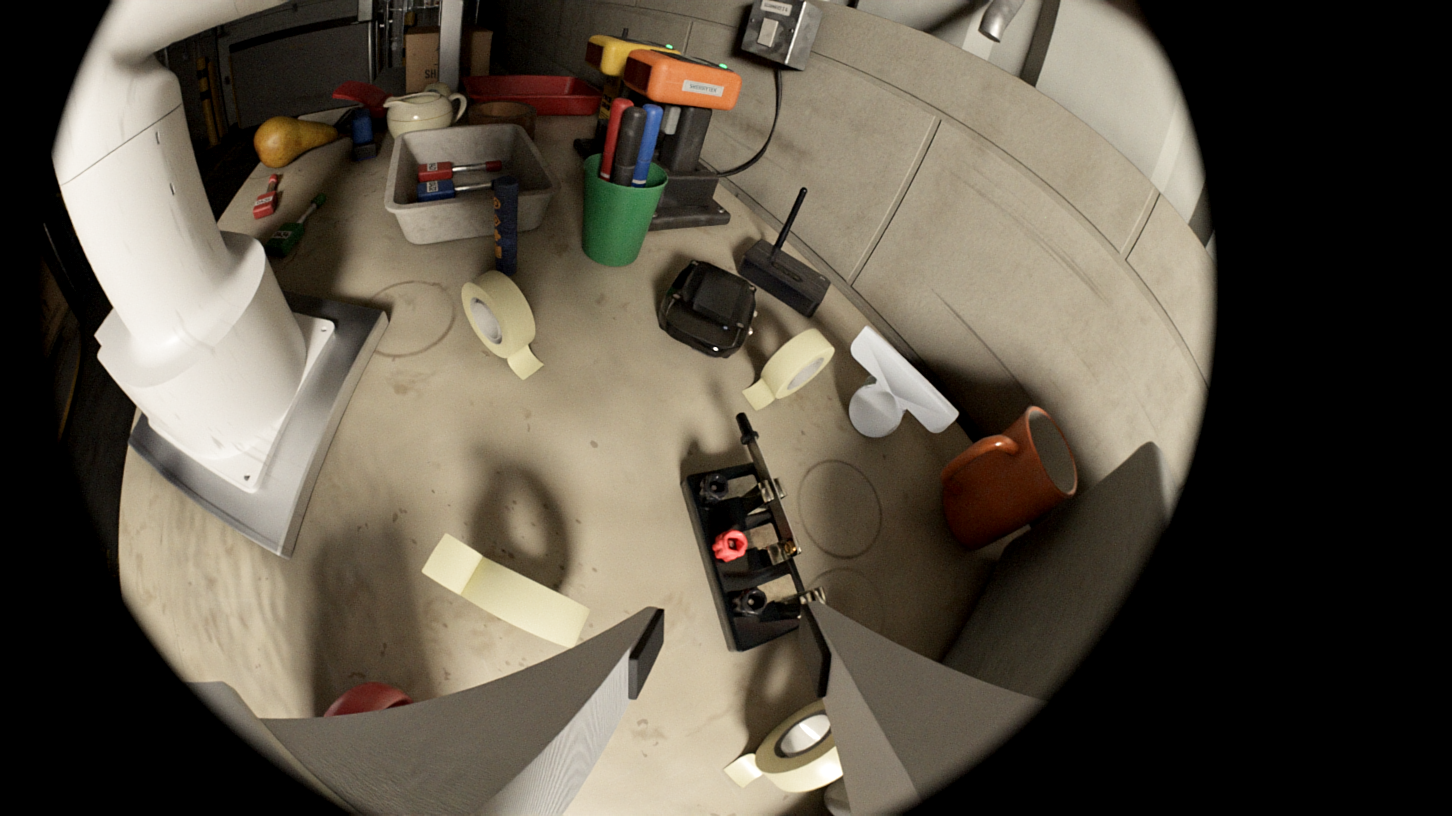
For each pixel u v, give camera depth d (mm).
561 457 205
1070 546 81
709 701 109
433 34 925
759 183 507
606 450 214
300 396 171
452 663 107
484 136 441
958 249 277
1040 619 59
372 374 214
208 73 1846
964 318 278
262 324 138
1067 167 158
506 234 282
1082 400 158
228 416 116
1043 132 171
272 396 146
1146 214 90
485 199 303
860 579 163
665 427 233
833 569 169
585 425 224
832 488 213
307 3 2181
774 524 180
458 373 232
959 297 282
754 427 244
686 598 154
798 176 444
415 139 400
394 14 2787
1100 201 134
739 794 62
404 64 2961
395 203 276
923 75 264
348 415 188
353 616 107
